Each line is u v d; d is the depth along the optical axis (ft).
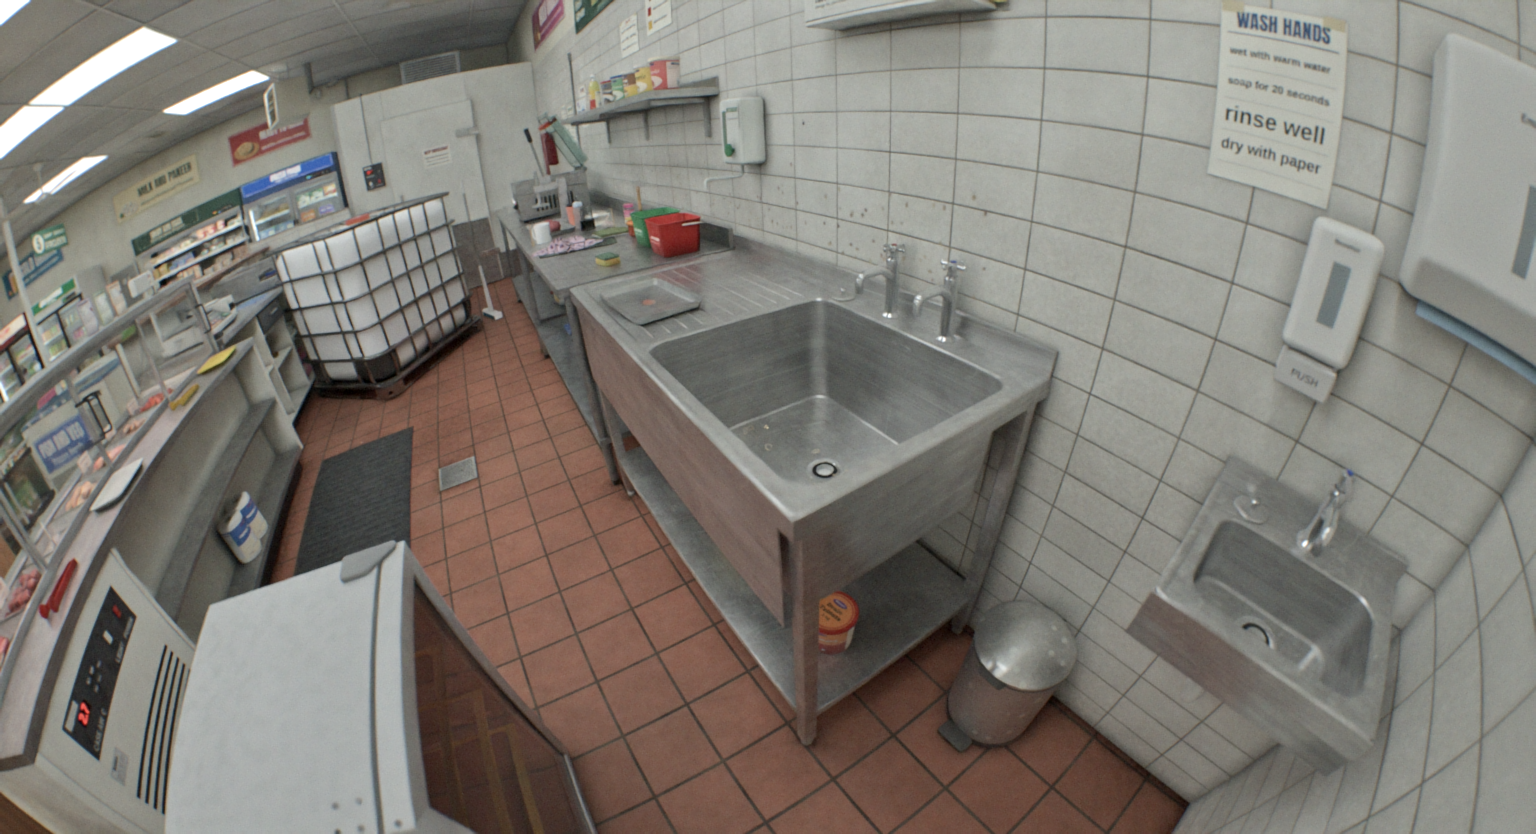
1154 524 2.765
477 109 13.741
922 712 3.977
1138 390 2.655
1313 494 1.806
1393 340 1.289
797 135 4.510
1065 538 3.446
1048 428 3.326
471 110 13.421
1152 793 2.881
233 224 12.703
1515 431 0.720
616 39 7.362
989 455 3.889
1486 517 0.876
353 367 8.965
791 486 2.350
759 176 5.279
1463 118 0.549
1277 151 1.530
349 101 10.954
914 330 3.853
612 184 9.758
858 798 3.335
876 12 2.840
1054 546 3.557
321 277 7.814
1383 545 1.436
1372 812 0.697
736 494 2.705
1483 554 0.814
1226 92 1.622
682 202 7.148
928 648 4.562
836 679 3.709
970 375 3.393
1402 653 1.184
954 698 3.768
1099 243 2.577
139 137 6.889
